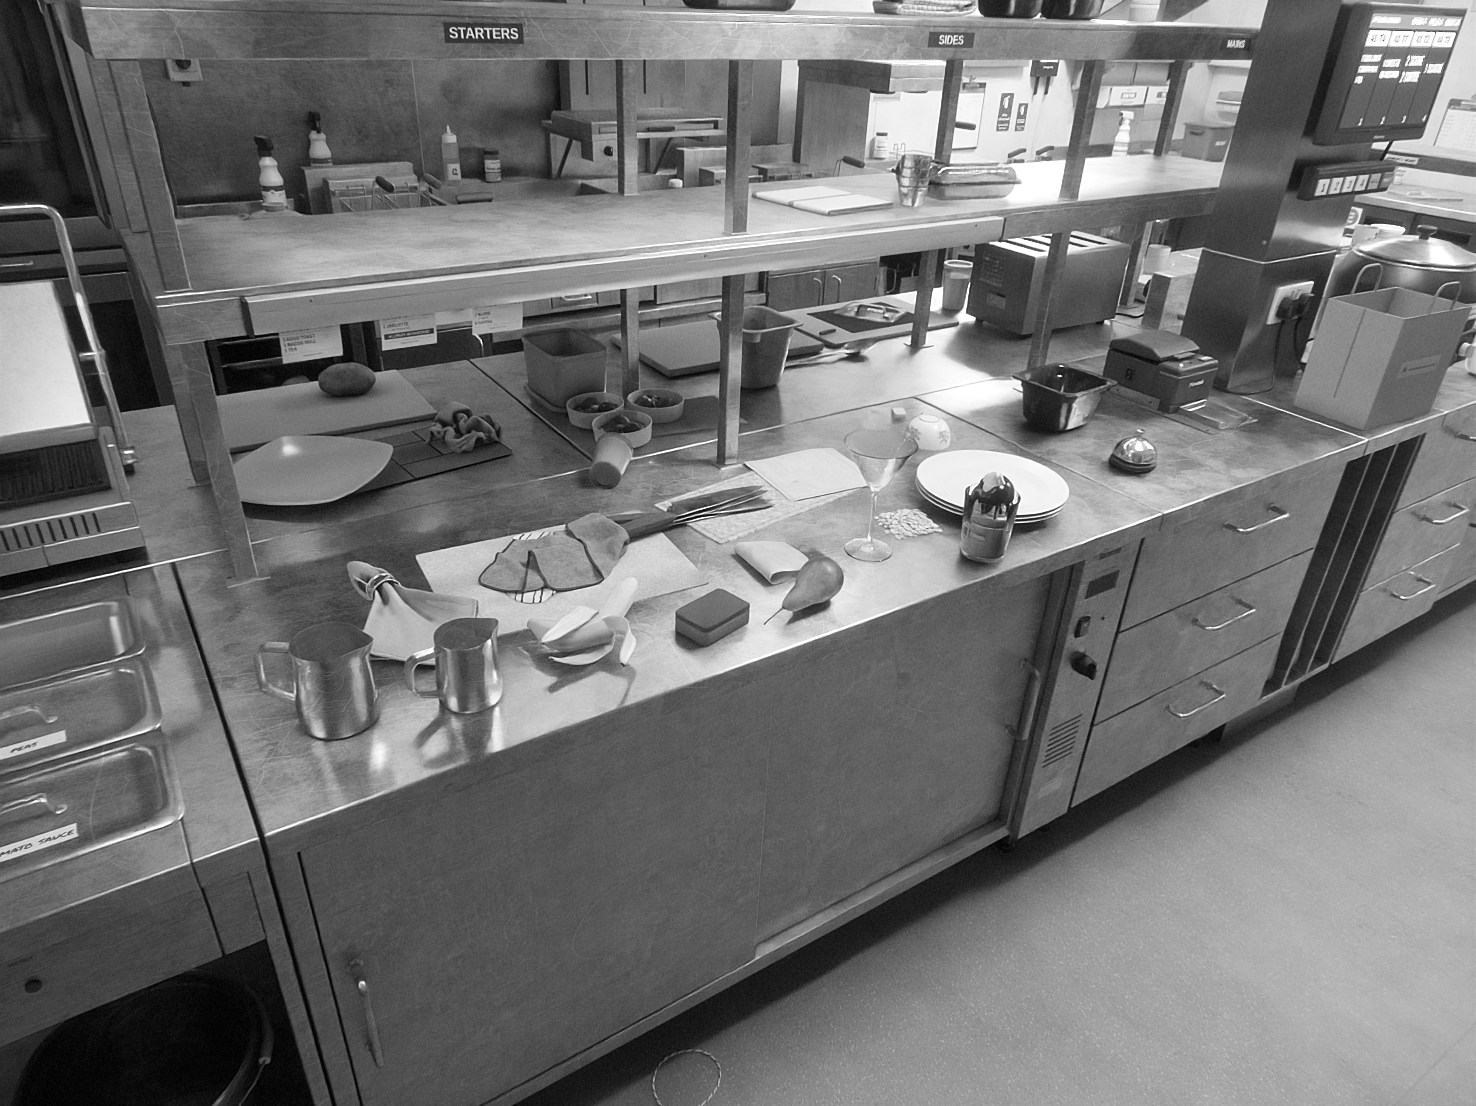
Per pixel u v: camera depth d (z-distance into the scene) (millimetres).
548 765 1294
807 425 2093
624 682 1296
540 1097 1733
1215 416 2206
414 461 1859
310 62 3621
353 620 1399
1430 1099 1788
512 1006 1464
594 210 1826
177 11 1136
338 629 1202
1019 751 2002
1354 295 2225
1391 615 2786
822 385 2311
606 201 1907
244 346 3403
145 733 1171
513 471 1844
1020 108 5597
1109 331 2779
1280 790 2486
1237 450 2058
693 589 1504
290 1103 1526
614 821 1411
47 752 1138
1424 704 2820
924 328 2576
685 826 1504
